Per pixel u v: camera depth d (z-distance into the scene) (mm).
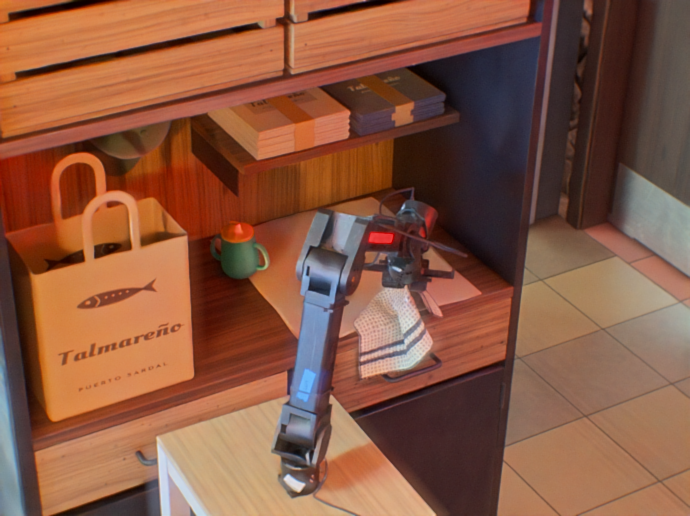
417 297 2653
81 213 2705
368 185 3037
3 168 2571
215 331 2606
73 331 2305
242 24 2158
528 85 2529
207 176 2811
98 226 2400
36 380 2397
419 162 2939
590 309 4292
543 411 3873
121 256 2278
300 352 2173
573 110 4543
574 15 4355
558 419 3845
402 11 2295
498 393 2890
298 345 2173
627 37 4340
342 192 3010
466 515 3043
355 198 3026
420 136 2907
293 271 2780
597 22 4299
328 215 2143
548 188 4684
